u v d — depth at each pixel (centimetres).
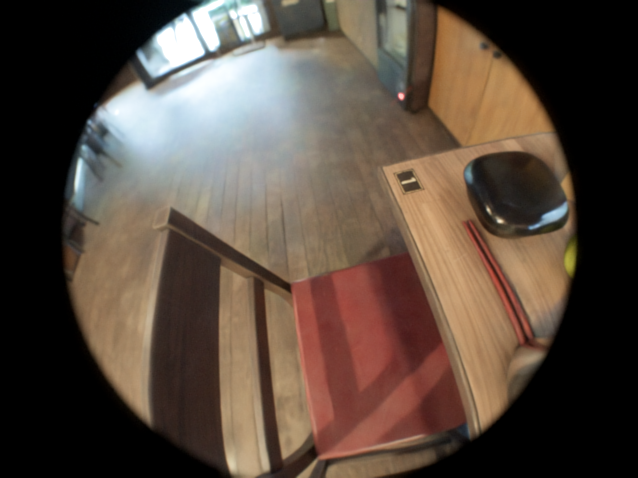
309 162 146.4
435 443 51.3
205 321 29.2
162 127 228.2
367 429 39.4
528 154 26.2
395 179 36.4
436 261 28.4
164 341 22.2
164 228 28.4
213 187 153.6
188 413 21.1
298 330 52.1
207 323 29.4
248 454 72.9
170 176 173.3
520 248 26.7
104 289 128.4
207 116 213.9
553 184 23.1
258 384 35.1
